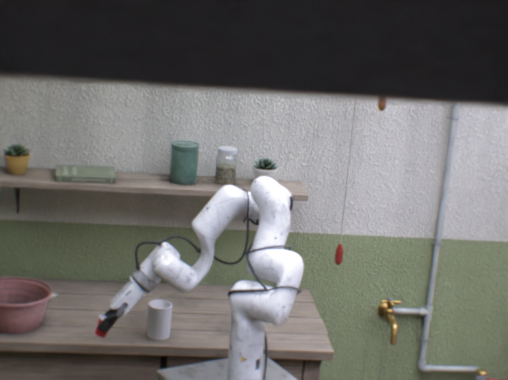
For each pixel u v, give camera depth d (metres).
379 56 1.003
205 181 3.851
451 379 4.259
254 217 3.311
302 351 3.551
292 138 3.924
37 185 3.683
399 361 4.213
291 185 3.893
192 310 3.786
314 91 1.005
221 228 3.242
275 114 3.894
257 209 3.304
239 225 3.992
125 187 3.718
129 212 3.933
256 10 0.979
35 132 3.817
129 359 3.528
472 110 3.970
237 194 3.229
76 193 3.893
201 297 3.903
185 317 3.724
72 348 3.461
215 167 3.922
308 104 3.897
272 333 3.657
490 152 4.021
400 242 4.079
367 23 0.993
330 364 4.184
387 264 4.098
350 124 3.934
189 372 3.305
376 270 4.099
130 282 3.339
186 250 3.996
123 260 3.980
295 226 4.017
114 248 3.964
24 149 3.746
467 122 3.980
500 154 4.028
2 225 3.895
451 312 4.181
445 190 4.010
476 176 4.041
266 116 3.892
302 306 3.902
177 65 0.985
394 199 4.030
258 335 3.157
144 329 3.603
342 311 4.130
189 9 0.972
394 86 1.012
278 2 0.979
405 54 1.005
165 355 3.502
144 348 3.488
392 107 3.934
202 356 3.517
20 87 3.769
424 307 4.162
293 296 3.120
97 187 3.707
